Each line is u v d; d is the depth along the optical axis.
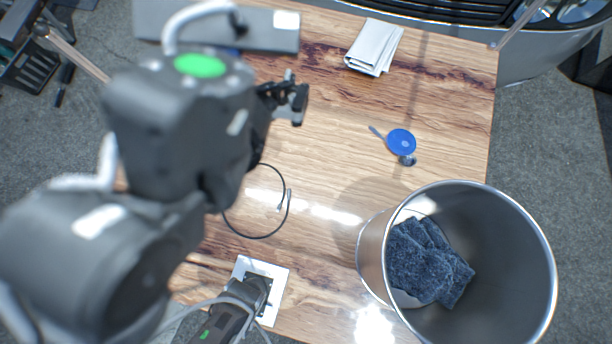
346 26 0.927
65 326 0.129
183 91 0.119
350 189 0.769
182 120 0.117
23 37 0.486
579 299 1.393
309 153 0.799
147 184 0.140
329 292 0.695
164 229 0.131
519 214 0.447
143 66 0.126
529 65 1.103
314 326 0.673
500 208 0.475
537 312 0.414
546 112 1.688
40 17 1.884
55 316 0.128
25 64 1.596
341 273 0.707
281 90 0.292
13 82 1.571
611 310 1.379
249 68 0.155
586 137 1.642
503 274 0.518
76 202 0.123
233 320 0.476
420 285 0.538
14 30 0.469
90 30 1.854
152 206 0.119
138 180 0.140
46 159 1.597
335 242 0.729
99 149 1.615
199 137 0.135
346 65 0.883
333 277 0.705
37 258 0.108
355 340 0.665
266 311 0.667
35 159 1.597
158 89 0.117
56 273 0.106
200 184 0.177
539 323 0.400
